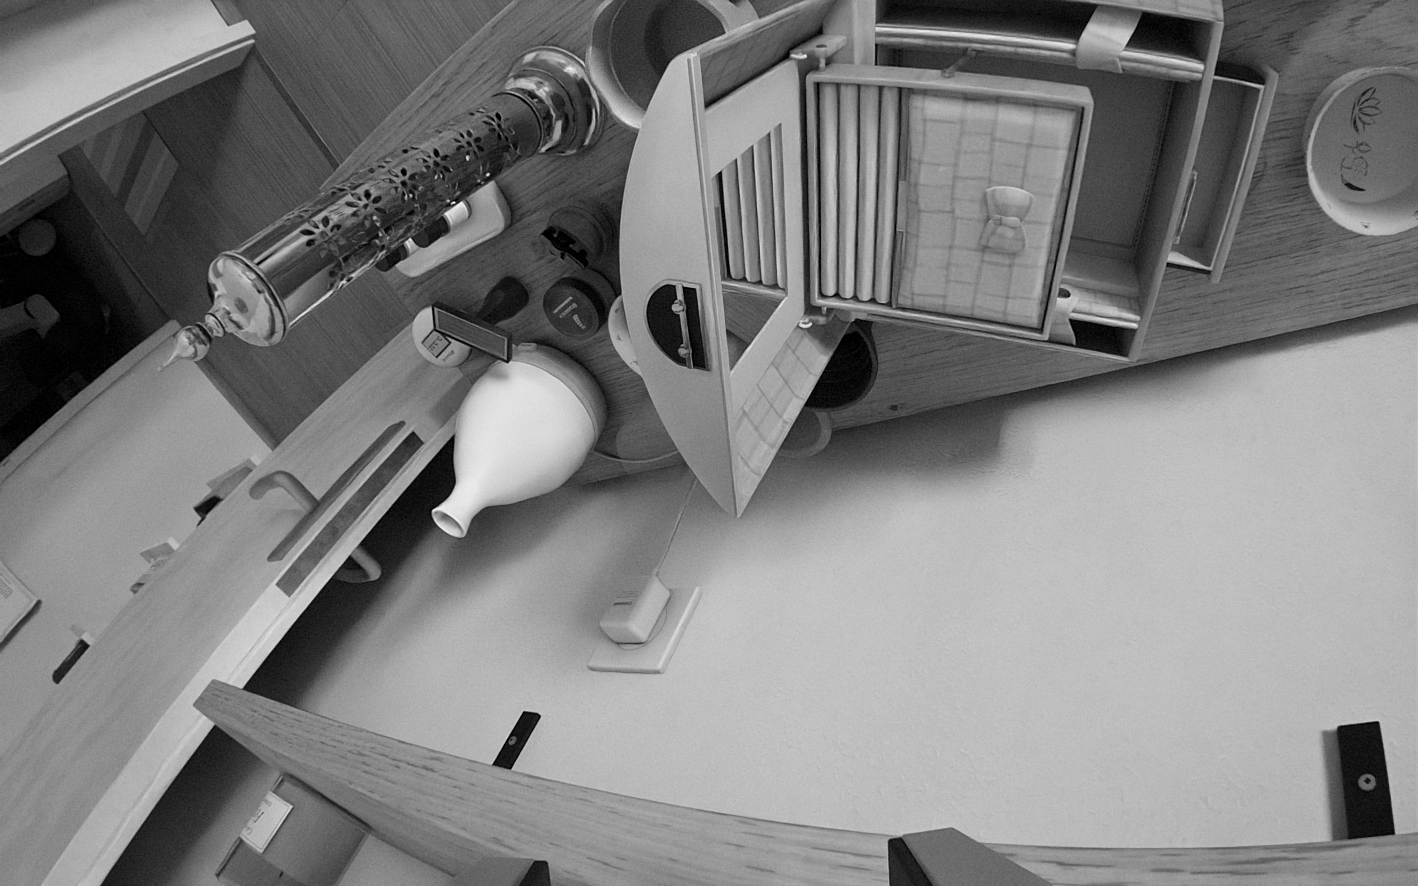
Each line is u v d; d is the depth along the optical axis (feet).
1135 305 1.201
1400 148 0.975
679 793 1.399
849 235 1.121
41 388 11.115
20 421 11.410
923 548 1.608
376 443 2.555
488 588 2.585
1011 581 1.394
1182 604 1.128
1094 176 1.197
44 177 7.191
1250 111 1.040
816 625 1.595
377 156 1.952
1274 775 0.819
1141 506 1.346
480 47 1.602
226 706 1.303
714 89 0.768
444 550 3.110
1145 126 1.099
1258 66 1.008
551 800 0.654
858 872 0.450
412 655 2.482
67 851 1.287
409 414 2.739
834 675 1.451
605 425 2.411
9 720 6.093
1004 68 1.131
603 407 2.282
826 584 1.686
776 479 2.159
